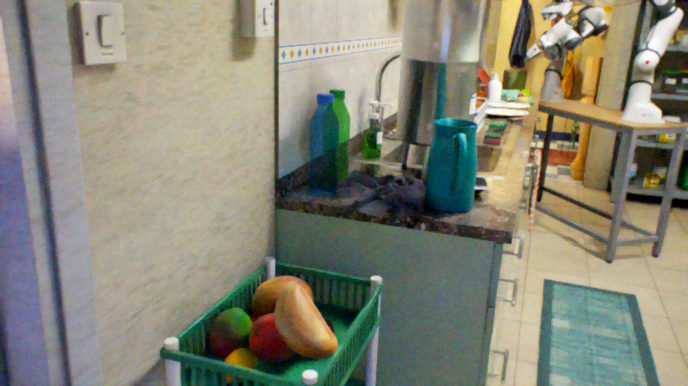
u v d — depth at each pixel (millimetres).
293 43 1466
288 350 1129
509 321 2707
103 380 960
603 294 3011
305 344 1026
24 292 811
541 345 2510
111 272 943
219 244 1263
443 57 1555
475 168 1429
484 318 1404
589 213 4292
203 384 1040
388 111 2466
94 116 862
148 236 1022
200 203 1168
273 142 1454
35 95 749
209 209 1204
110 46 856
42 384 850
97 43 831
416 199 1485
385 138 2270
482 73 3795
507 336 2578
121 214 947
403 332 1488
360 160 1908
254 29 1213
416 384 1516
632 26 4546
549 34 3391
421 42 1566
